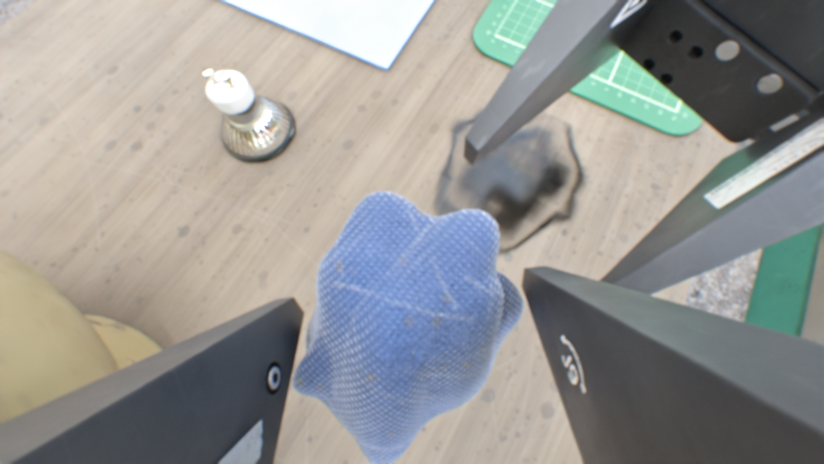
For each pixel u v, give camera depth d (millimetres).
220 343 69
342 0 257
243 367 75
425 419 97
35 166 216
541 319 91
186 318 187
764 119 99
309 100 232
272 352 89
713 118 110
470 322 82
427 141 223
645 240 101
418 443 169
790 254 201
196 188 212
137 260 197
